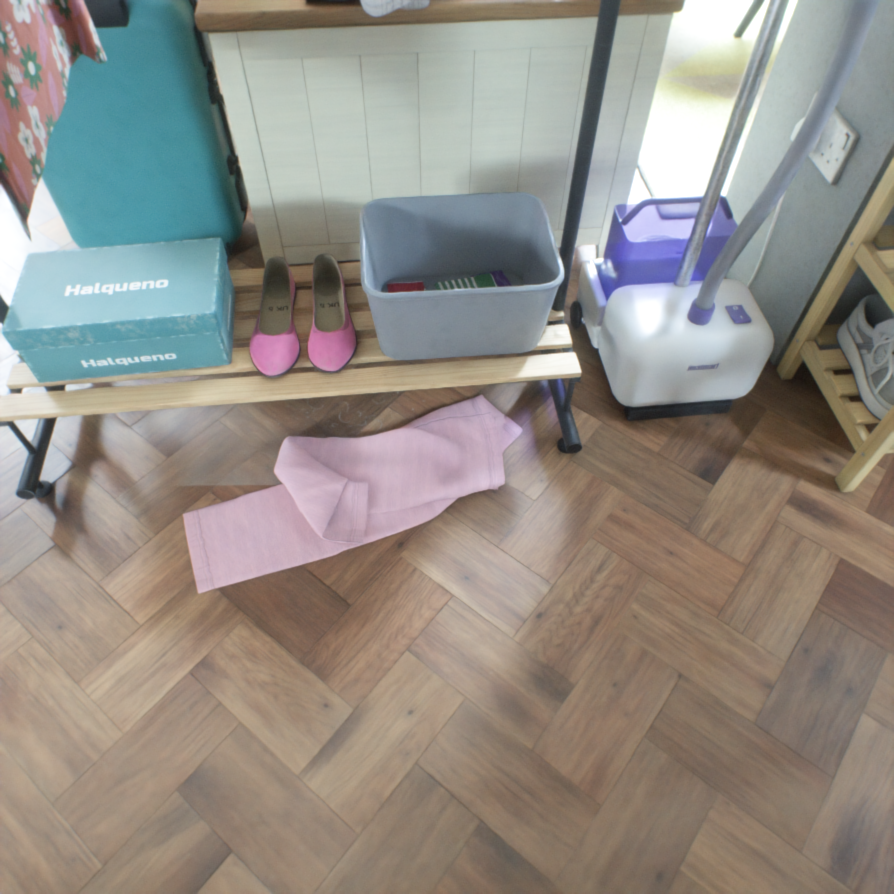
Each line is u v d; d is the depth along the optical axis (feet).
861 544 3.866
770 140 4.489
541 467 4.164
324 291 4.210
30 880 2.893
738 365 4.009
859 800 3.095
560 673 3.425
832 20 3.803
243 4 3.682
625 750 3.213
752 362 4.001
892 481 4.120
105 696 3.344
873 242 3.923
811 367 4.265
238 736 3.239
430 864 2.937
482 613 3.609
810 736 3.256
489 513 3.970
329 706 3.323
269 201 4.507
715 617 3.607
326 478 3.941
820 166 3.957
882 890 2.892
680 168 6.042
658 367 3.947
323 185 4.465
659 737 3.249
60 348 3.610
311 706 3.322
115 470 4.130
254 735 3.244
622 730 3.266
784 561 3.800
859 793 3.112
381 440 4.159
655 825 3.030
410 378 3.830
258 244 5.411
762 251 4.624
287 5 3.678
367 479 4.033
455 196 3.962
